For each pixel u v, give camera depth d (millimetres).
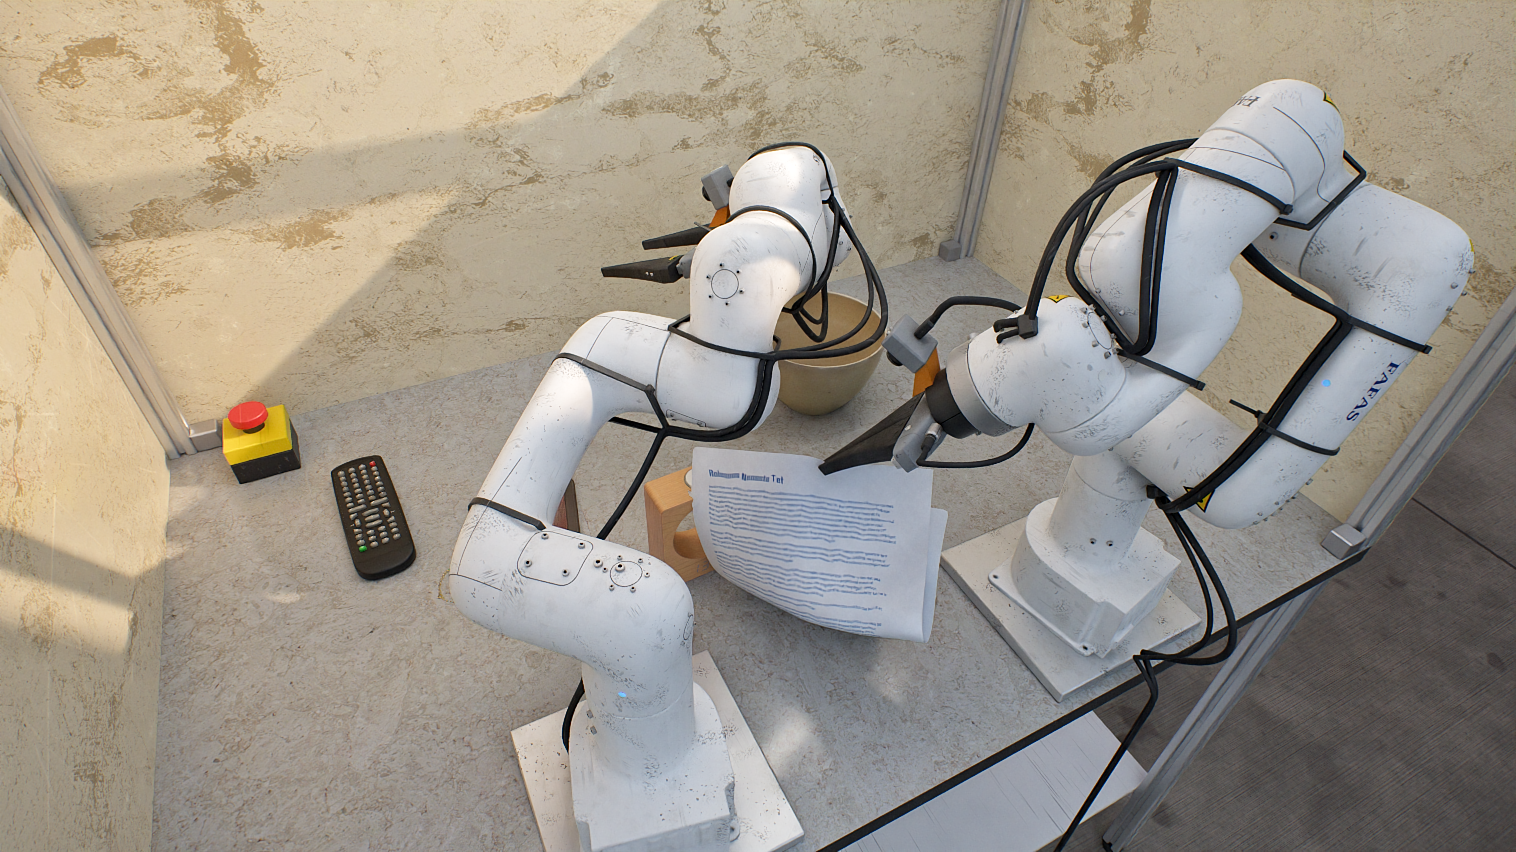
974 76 1274
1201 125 1017
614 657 520
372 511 930
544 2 927
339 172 932
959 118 1310
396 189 972
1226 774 1662
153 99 812
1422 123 807
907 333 635
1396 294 552
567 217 1096
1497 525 2232
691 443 1065
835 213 765
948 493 1011
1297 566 938
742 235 594
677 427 654
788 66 1116
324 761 725
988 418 604
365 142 926
